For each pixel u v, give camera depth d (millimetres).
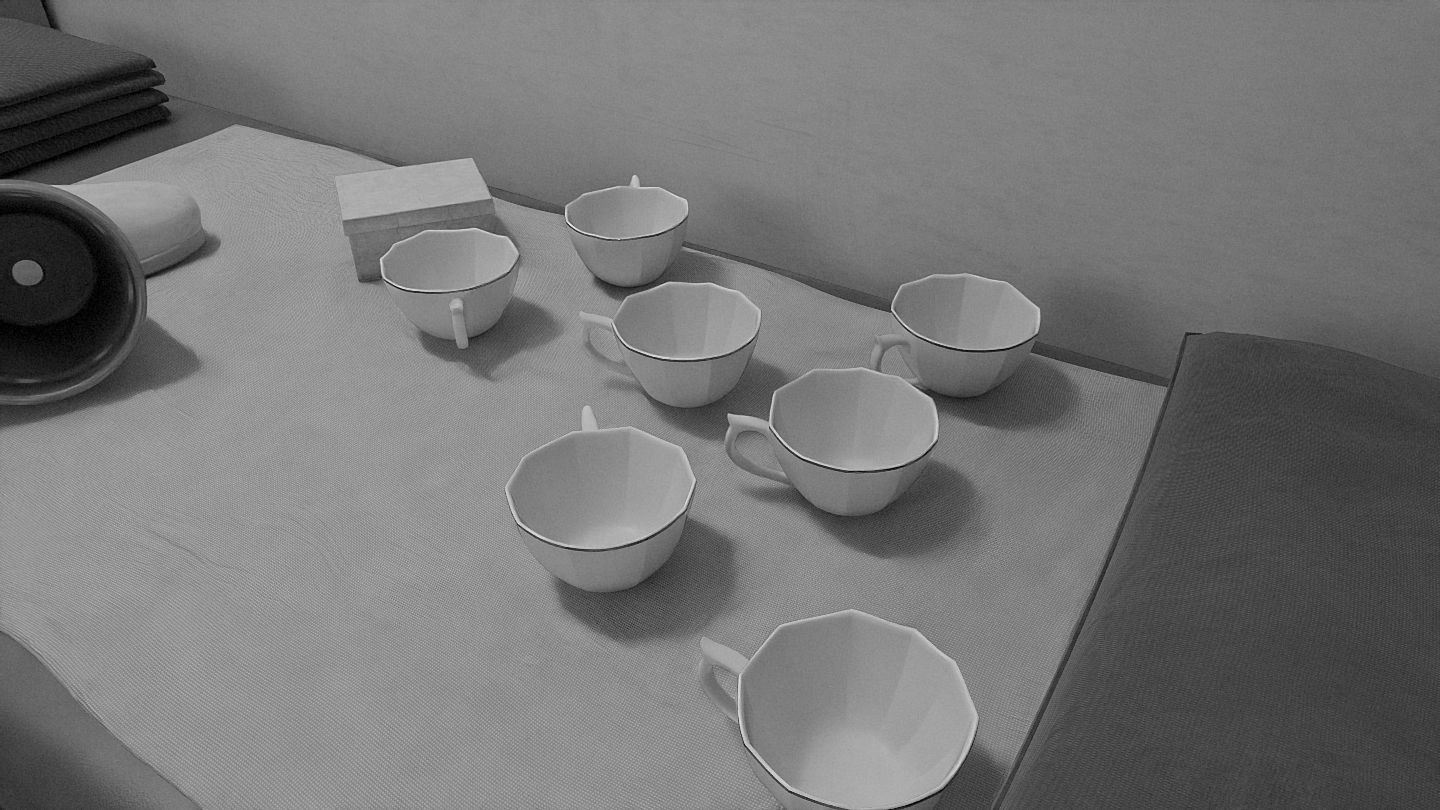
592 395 683
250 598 531
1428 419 494
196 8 1193
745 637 511
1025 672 493
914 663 442
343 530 574
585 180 1005
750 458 628
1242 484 466
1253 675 363
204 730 464
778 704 446
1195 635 388
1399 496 443
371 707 475
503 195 949
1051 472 618
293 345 733
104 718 469
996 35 724
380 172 849
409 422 657
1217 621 390
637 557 492
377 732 464
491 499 596
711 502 594
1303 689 355
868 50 780
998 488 605
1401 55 605
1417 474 454
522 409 669
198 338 740
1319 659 364
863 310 775
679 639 509
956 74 754
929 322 710
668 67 885
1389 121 625
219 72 1233
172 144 1050
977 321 708
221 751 455
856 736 456
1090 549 563
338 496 598
